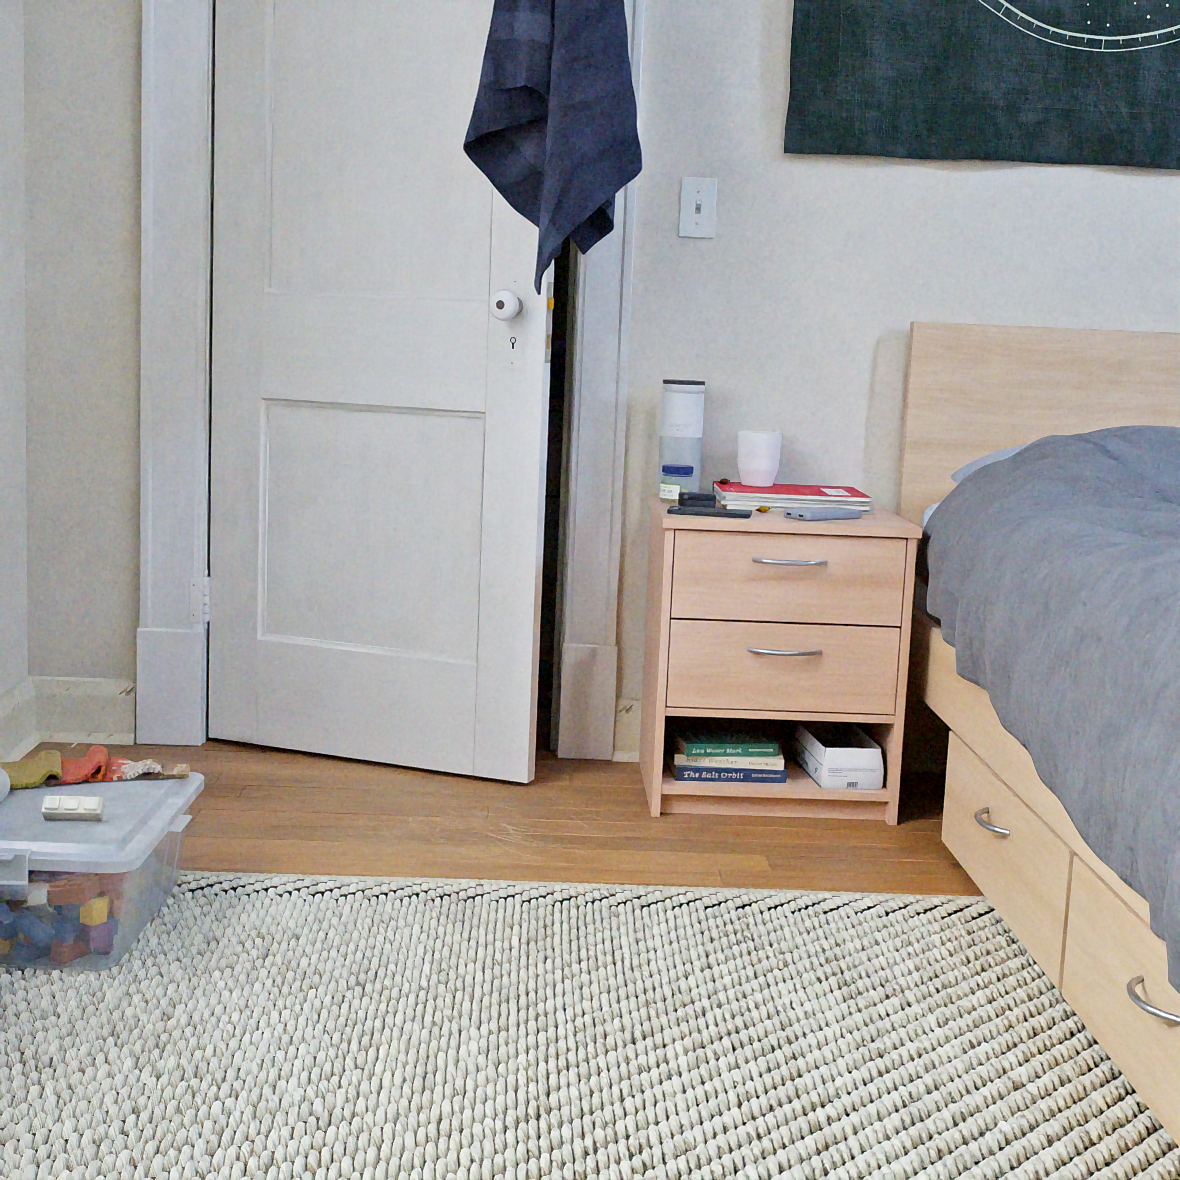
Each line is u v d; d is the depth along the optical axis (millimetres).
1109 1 3342
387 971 2345
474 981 2333
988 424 3427
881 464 3486
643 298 3423
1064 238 3429
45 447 3434
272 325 3359
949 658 3001
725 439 3470
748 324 3437
